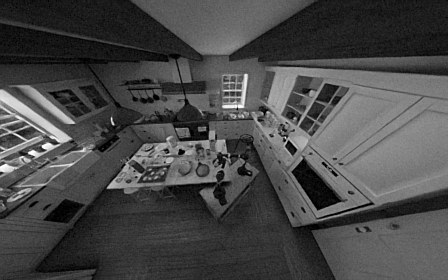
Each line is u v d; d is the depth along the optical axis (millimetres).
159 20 504
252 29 641
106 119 2809
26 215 1255
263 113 3182
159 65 2479
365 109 747
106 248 1507
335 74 1112
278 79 2205
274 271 1349
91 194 1976
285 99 2034
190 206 2008
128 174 1570
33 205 1300
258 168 2752
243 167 1655
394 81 596
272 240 1606
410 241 745
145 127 3049
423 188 529
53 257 1411
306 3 354
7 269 1103
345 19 262
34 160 1560
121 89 2760
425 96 518
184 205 2021
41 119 1730
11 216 1155
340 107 910
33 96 1562
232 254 1484
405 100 572
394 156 625
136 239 1600
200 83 2593
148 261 1415
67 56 678
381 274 892
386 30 202
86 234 1629
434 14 150
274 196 2163
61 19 178
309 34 370
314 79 1685
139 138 3360
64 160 1861
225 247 1545
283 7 386
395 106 609
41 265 1346
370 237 970
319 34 334
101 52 895
